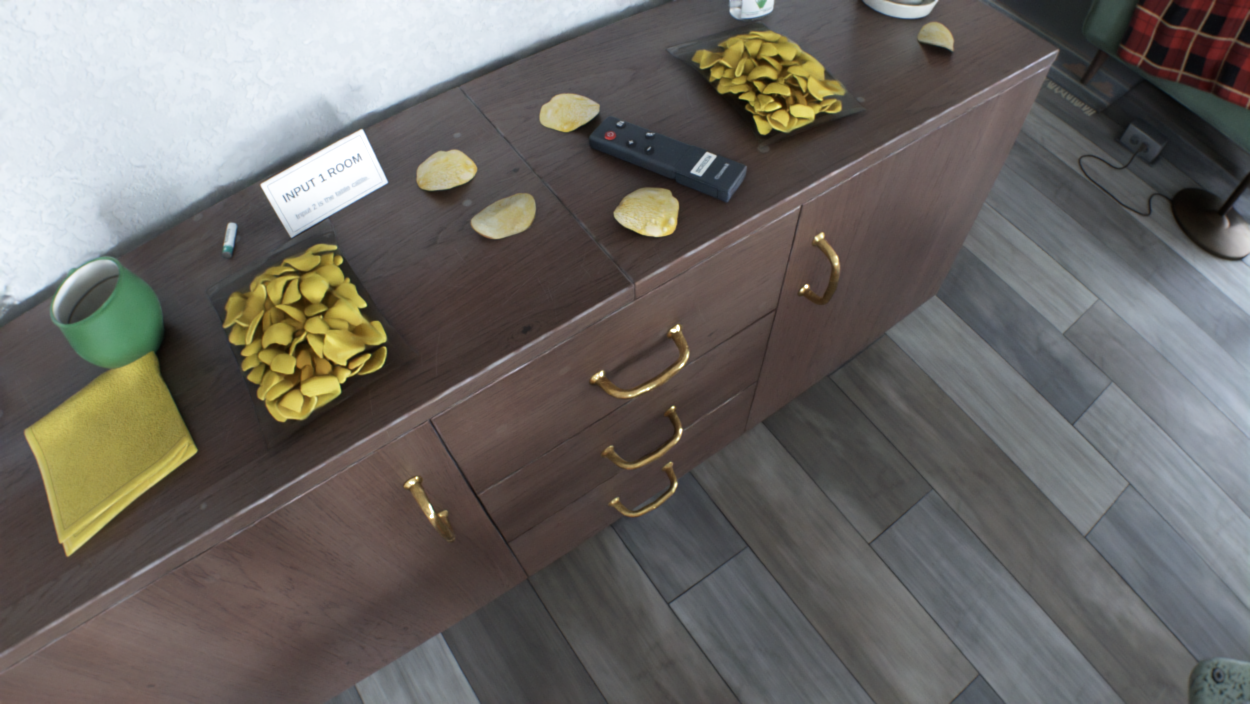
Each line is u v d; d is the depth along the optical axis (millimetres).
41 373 586
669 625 1125
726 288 746
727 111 765
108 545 488
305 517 570
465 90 802
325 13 672
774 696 1051
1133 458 1254
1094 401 1334
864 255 932
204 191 724
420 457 616
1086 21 1819
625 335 685
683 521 1230
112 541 490
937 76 806
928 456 1283
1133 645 1046
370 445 554
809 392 1372
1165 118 1888
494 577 958
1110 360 1389
